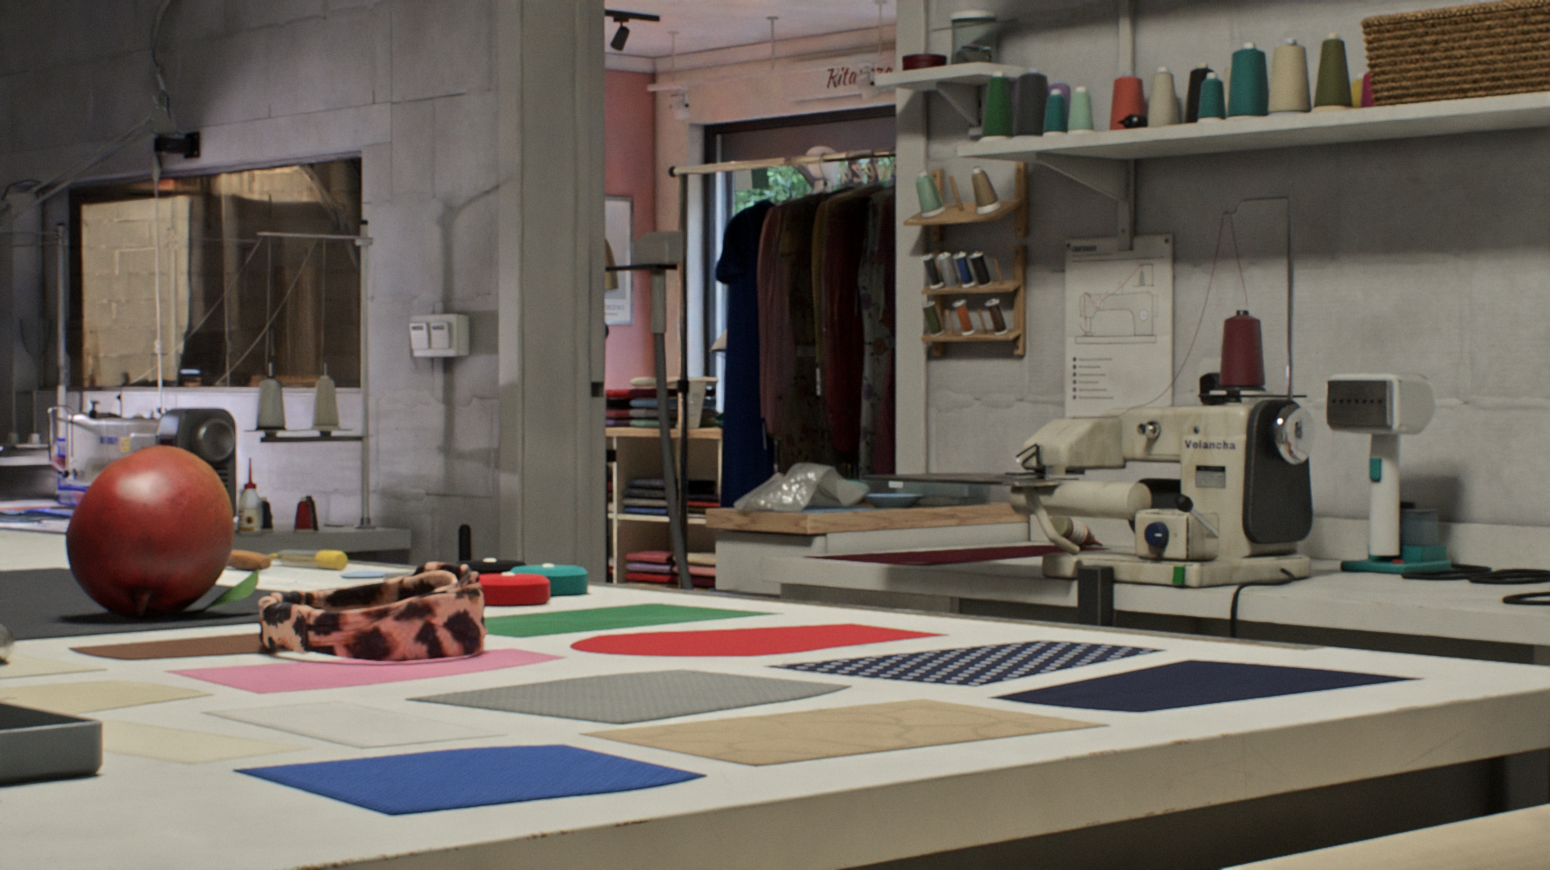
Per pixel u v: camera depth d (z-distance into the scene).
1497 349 3.690
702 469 12.128
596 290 5.434
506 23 5.321
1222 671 1.475
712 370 15.716
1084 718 1.274
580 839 0.967
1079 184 4.243
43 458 6.532
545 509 5.355
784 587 3.930
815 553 4.006
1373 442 3.619
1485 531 3.689
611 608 1.883
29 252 6.941
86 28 6.603
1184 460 3.492
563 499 5.385
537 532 5.342
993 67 4.242
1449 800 1.409
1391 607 3.113
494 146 5.377
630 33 14.662
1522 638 2.986
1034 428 4.321
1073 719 1.270
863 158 7.407
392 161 5.642
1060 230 4.274
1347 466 3.875
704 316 15.730
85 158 6.155
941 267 4.391
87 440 5.750
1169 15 4.104
